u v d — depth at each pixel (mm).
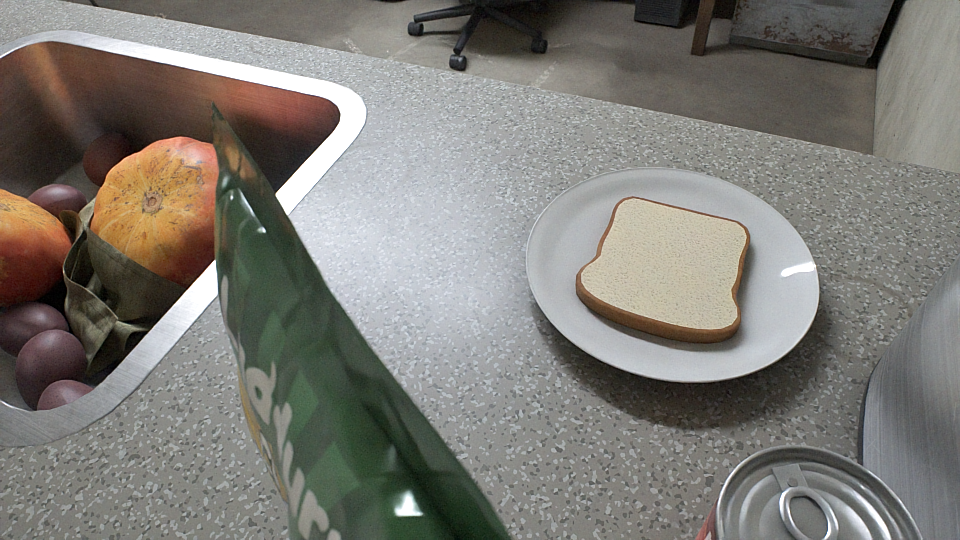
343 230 523
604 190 515
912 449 297
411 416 125
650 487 368
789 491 254
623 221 485
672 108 2113
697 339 419
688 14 2518
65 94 824
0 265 614
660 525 354
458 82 657
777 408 396
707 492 364
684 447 383
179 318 470
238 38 747
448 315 460
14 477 394
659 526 353
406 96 646
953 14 1445
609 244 470
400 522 122
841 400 397
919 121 1495
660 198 512
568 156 569
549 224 490
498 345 440
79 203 768
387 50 2463
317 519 148
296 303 163
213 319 469
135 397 429
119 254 641
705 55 2315
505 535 107
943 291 312
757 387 407
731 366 399
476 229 515
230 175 197
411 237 513
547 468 380
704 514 356
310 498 149
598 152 570
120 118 826
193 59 719
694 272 448
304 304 160
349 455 135
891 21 2162
